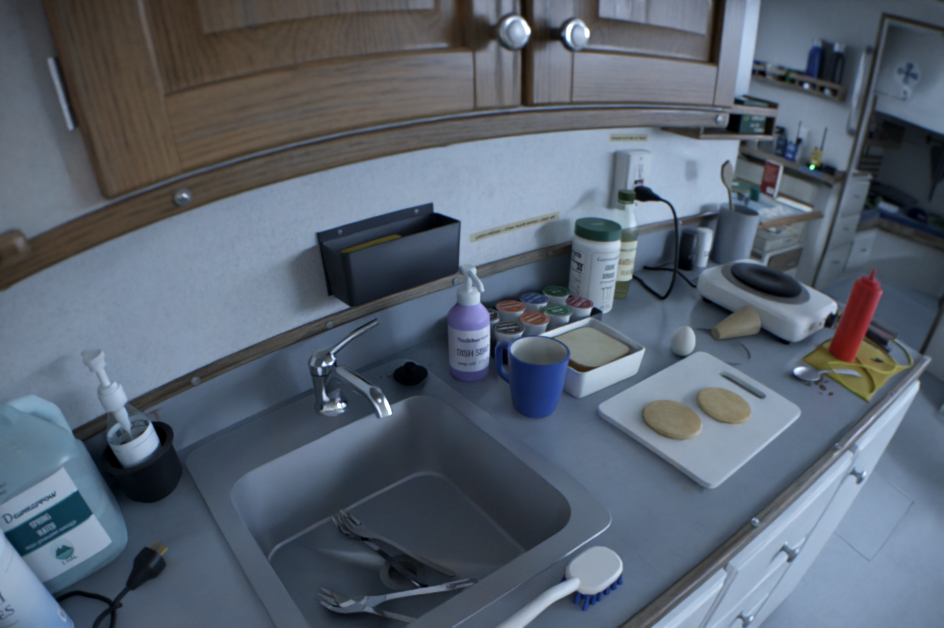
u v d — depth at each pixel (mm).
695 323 937
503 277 917
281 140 324
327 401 787
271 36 270
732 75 468
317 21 274
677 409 740
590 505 654
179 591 621
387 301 817
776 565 901
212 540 667
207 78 274
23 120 234
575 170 836
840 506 1045
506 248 883
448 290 874
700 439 708
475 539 832
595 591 545
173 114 273
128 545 674
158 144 281
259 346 749
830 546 1694
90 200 295
